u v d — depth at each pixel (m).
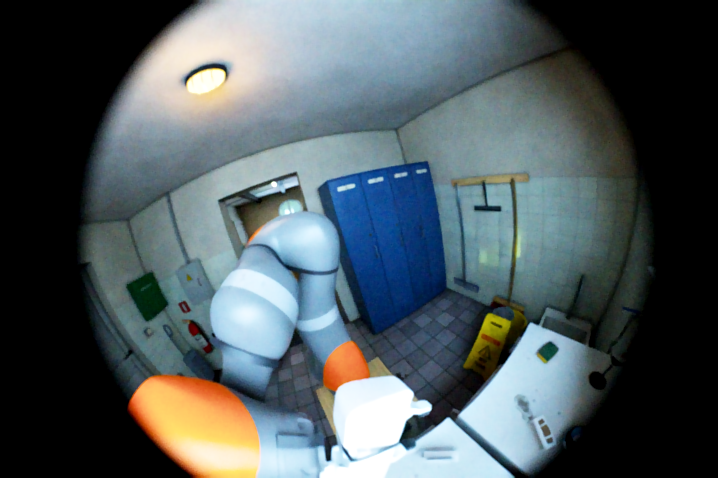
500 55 0.479
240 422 0.069
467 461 0.175
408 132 1.935
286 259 0.342
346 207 1.466
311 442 0.080
